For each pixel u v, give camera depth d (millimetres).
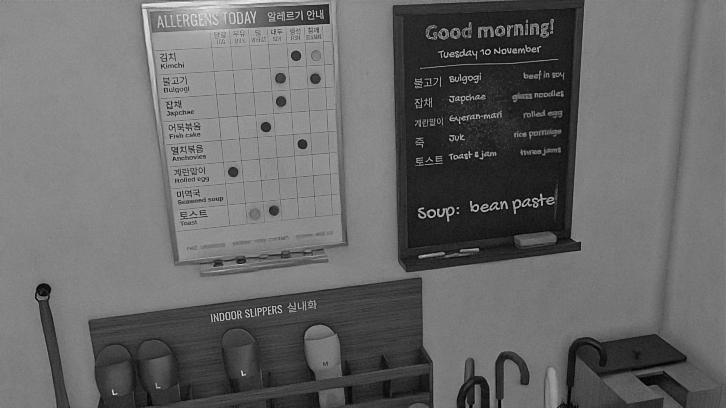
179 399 1733
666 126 1904
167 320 1718
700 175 1859
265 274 1759
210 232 1680
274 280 1770
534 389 2063
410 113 1707
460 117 1740
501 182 1819
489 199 1826
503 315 1961
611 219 1951
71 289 1656
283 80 1600
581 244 1952
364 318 1844
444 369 1969
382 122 1713
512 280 1934
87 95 1538
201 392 1797
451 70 1699
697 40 1816
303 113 1647
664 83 1863
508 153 1800
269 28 1573
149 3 1496
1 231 1580
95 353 1700
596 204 1925
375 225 1790
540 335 2011
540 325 2001
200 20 1533
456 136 1752
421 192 1775
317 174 1699
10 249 1597
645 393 1782
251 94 1606
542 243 1840
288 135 1654
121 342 1707
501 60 1721
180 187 1631
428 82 1694
